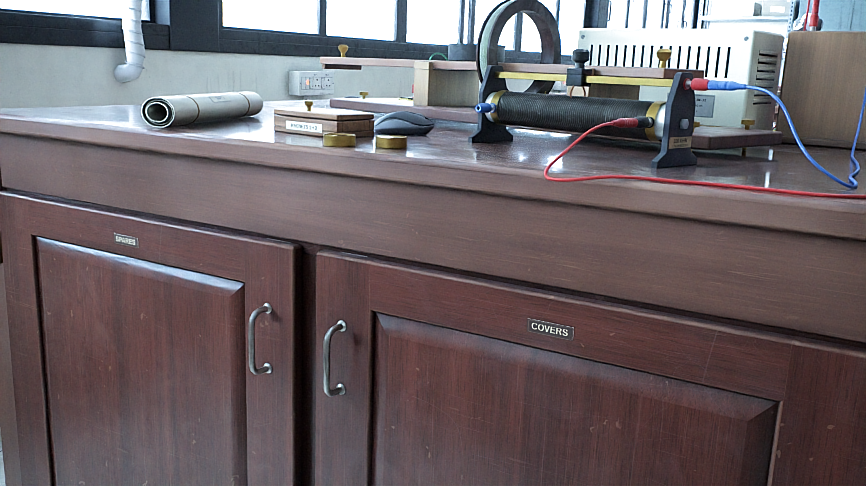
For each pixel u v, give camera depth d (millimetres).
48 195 1217
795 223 670
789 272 697
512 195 803
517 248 827
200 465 1120
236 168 1008
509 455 858
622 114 889
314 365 1008
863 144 1160
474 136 1046
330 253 940
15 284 1275
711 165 890
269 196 988
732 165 898
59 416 1275
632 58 1275
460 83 1410
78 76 2264
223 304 1040
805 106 1200
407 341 900
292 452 1026
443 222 867
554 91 5301
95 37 2286
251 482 1074
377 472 961
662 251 750
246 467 1082
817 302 689
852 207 650
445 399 887
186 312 1079
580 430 809
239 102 1268
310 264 982
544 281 817
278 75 2976
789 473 713
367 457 964
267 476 1056
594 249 784
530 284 835
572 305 791
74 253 1187
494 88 1054
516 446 851
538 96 989
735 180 770
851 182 789
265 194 990
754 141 1024
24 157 1228
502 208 827
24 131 1186
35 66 2149
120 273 1136
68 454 1280
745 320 723
